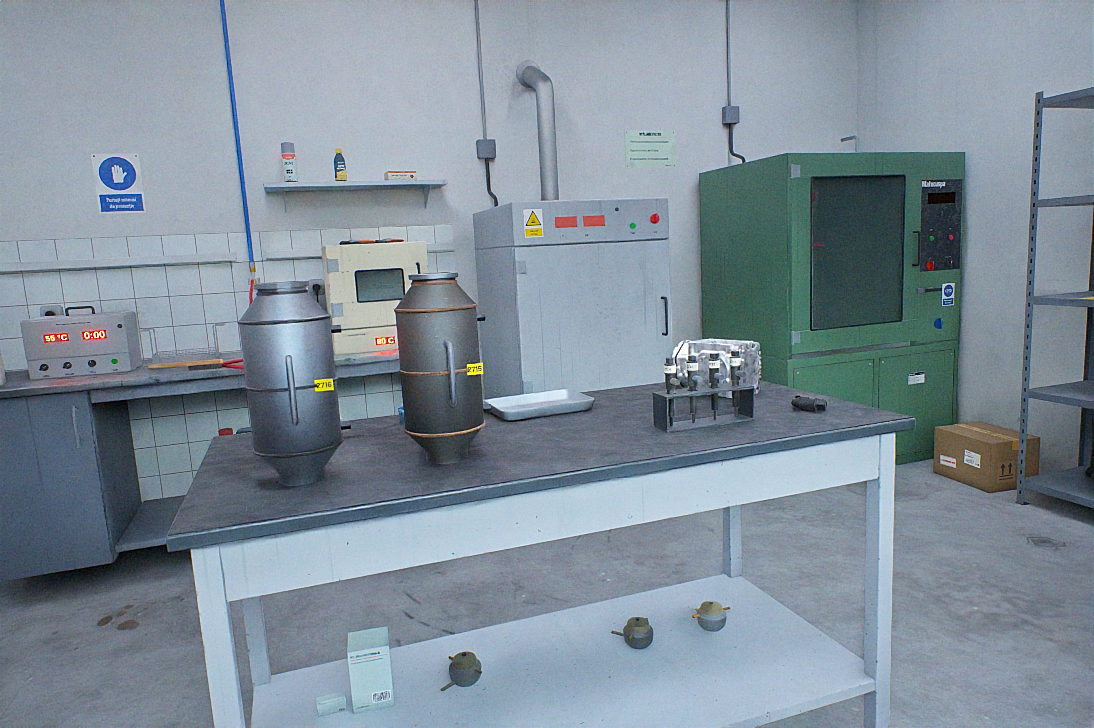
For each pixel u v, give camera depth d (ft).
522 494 4.687
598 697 5.921
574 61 13.491
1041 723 6.289
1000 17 12.455
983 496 11.741
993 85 12.701
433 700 5.999
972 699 6.662
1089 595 8.420
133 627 8.880
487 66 12.967
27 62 10.712
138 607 9.412
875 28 15.040
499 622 8.527
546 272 10.931
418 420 4.845
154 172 11.438
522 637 6.915
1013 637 7.638
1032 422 12.642
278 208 12.108
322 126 12.176
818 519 11.147
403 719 5.771
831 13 15.217
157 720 7.001
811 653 6.387
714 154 14.713
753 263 13.050
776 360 12.699
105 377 9.757
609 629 6.976
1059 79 11.625
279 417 4.470
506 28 12.995
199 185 11.672
